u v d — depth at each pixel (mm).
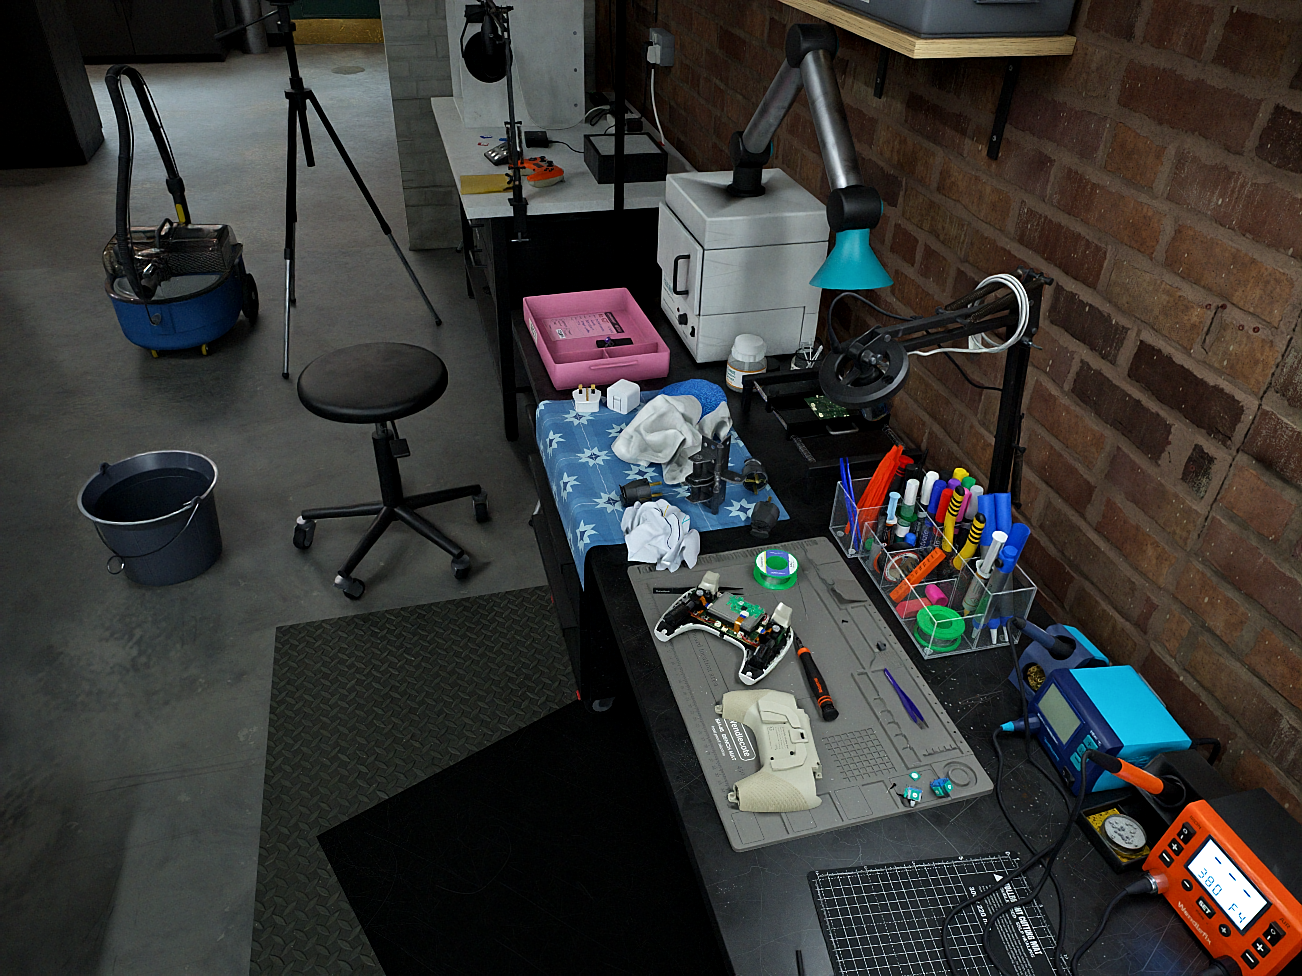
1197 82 1067
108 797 1825
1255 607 1082
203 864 1716
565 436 1563
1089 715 999
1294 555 1022
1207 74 1054
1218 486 1112
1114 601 1307
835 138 1353
